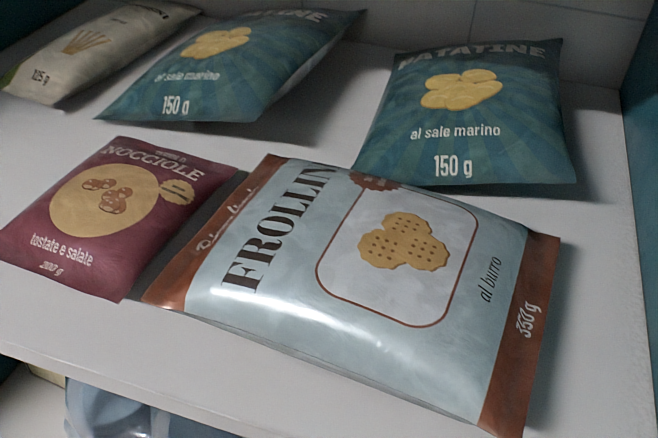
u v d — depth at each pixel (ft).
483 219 1.269
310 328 1.069
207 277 1.142
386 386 1.049
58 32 2.310
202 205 1.488
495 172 1.489
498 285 1.133
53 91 1.824
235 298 1.115
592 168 1.753
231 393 1.139
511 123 1.528
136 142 1.657
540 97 1.607
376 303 1.065
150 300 1.174
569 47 2.097
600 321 1.309
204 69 1.718
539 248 1.327
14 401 2.548
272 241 1.172
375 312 1.055
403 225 1.205
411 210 1.251
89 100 1.931
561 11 2.029
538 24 2.081
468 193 1.638
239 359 1.198
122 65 2.061
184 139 1.781
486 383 1.007
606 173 1.737
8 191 1.566
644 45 1.913
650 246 1.409
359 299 1.070
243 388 1.148
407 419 1.112
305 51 1.816
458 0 2.117
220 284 1.130
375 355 1.035
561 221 1.563
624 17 1.976
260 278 1.117
